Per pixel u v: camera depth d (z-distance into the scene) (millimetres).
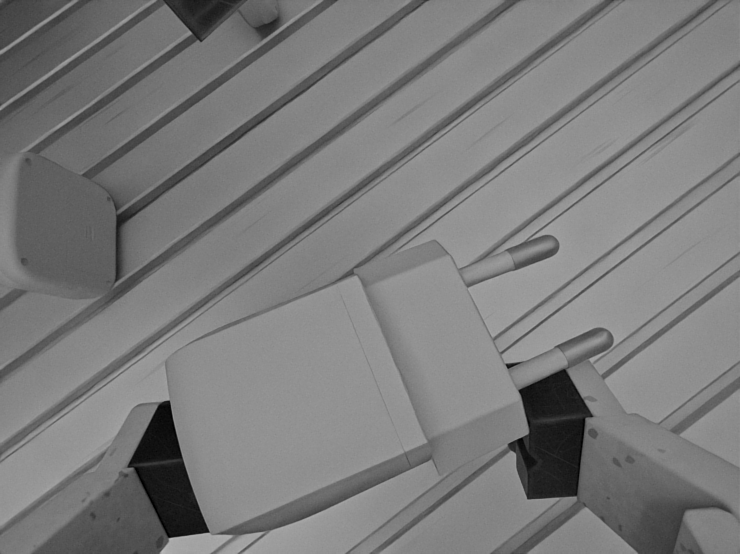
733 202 300
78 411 323
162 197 351
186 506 82
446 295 77
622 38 333
